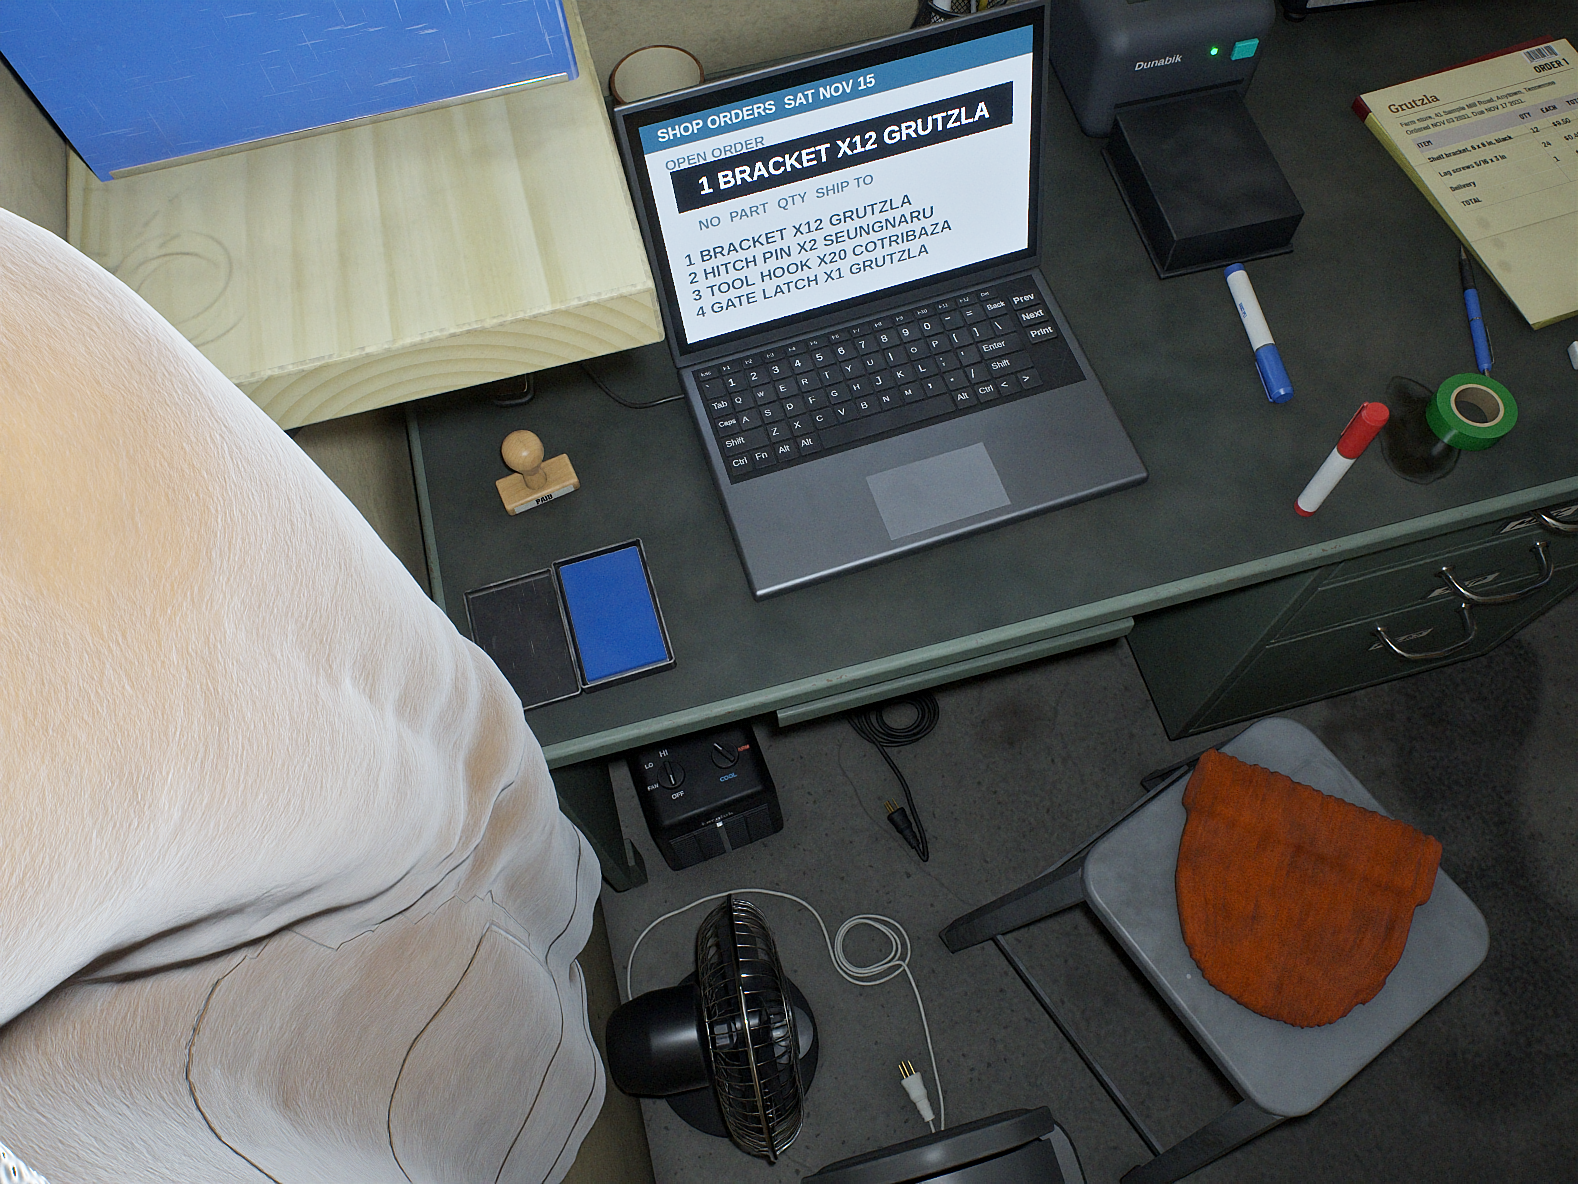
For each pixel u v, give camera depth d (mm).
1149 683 1501
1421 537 927
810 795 1598
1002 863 1550
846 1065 1452
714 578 910
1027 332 975
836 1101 1435
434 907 355
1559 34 1125
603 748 865
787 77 827
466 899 380
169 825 147
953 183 924
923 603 894
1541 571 1124
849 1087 1441
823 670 874
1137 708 1635
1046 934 1510
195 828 155
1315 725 1616
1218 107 1039
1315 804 1042
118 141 484
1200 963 999
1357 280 1010
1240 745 1095
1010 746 1618
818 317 976
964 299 992
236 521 165
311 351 457
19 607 121
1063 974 1488
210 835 161
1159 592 893
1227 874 1026
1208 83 1033
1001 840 1563
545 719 865
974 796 1590
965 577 903
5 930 116
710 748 1390
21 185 465
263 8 450
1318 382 967
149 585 145
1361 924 1005
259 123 494
